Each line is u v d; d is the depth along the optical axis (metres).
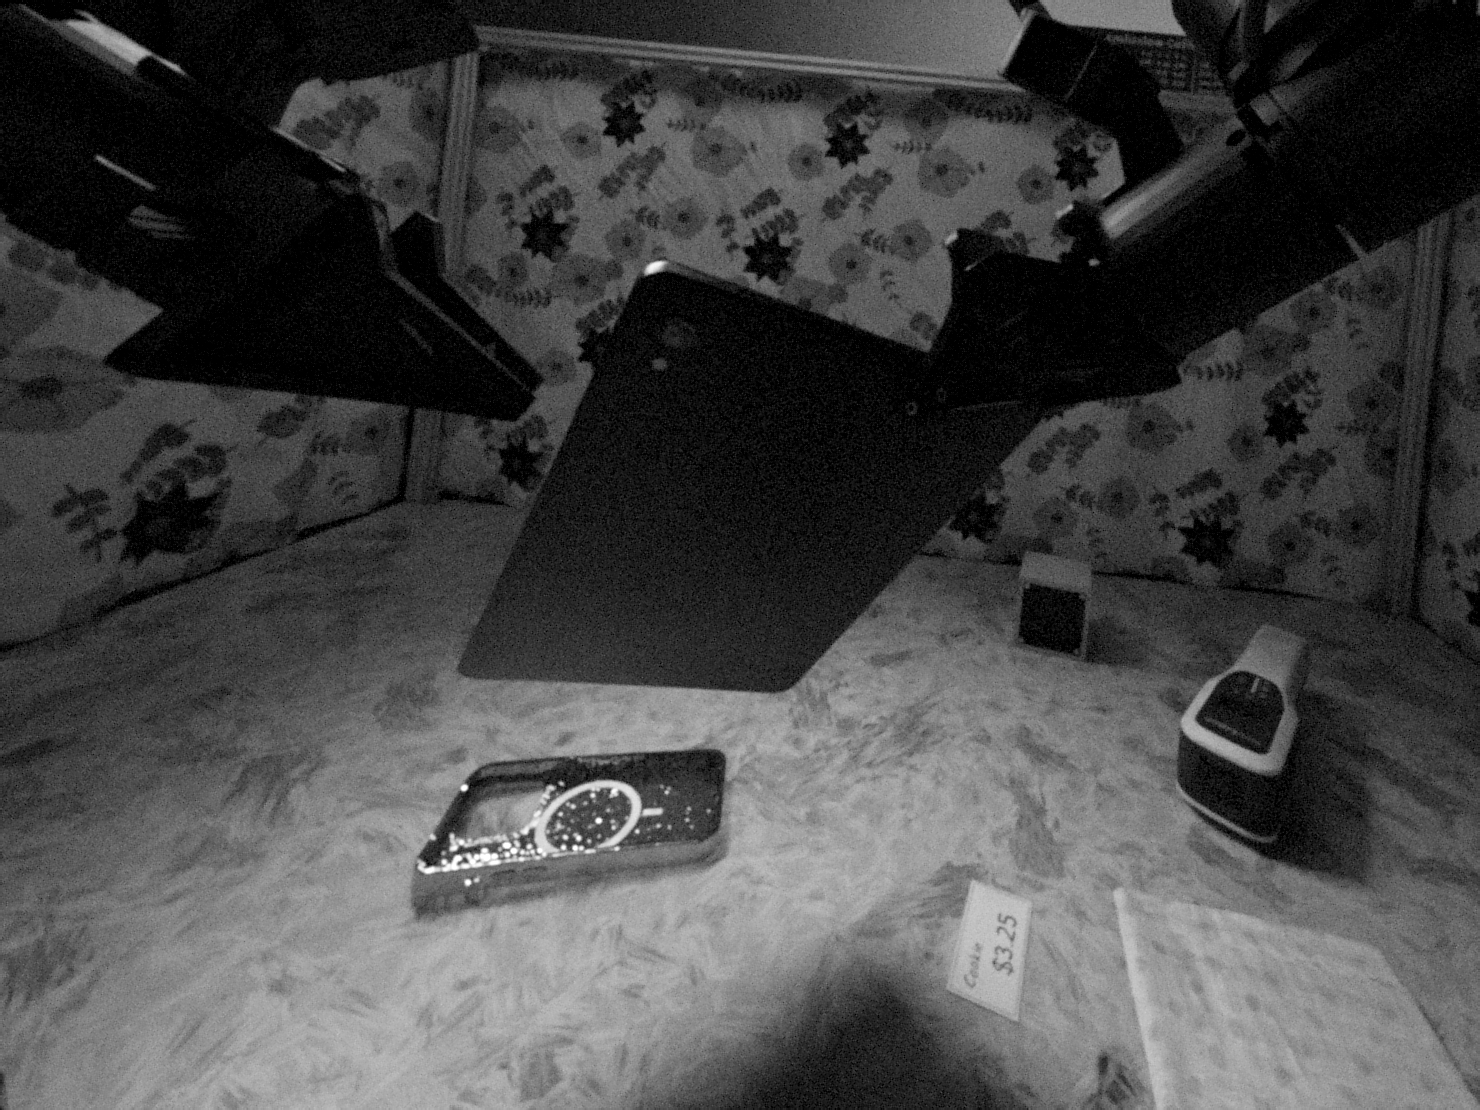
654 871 0.366
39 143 0.171
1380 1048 0.321
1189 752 0.448
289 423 0.694
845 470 0.269
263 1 0.196
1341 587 0.829
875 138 0.866
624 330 0.208
